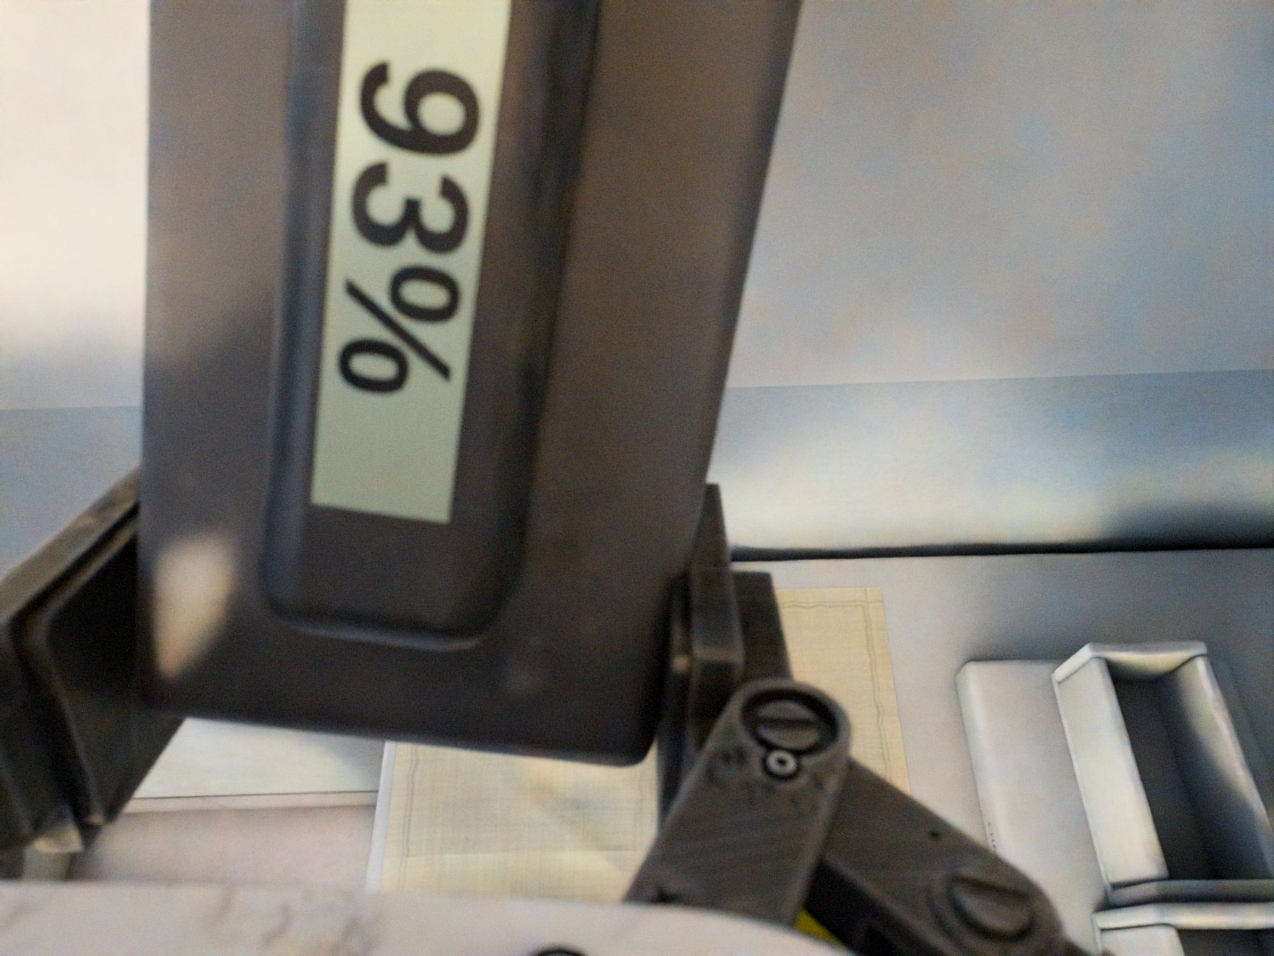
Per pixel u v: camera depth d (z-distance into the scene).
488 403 0.071
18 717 0.087
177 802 1.310
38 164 0.303
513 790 0.504
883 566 0.567
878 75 0.277
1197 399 0.437
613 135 0.086
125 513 0.103
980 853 0.077
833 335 0.388
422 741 0.104
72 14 0.257
